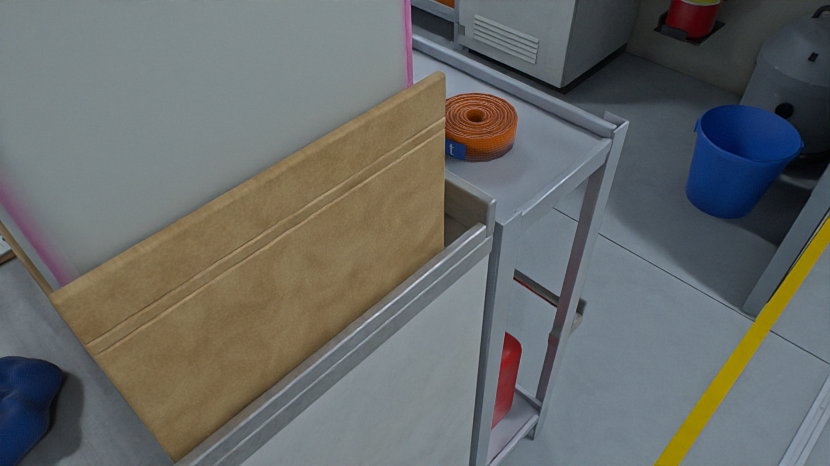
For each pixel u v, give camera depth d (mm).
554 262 1758
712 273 1714
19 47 255
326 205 438
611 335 1576
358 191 455
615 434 1386
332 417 579
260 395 497
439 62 933
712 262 1743
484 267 667
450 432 888
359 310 546
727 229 1834
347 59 399
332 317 518
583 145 779
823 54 1749
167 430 432
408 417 729
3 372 488
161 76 309
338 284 499
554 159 760
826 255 1751
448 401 809
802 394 1445
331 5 366
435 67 923
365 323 528
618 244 1804
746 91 2021
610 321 1607
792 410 1417
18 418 463
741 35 2215
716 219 1866
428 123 477
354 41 395
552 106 822
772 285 1501
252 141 374
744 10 2162
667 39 2427
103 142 304
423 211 540
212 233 368
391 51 426
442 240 596
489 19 2354
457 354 743
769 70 1863
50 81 271
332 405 566
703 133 1746
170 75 312
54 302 314
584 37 2218
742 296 1655
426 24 2809
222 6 314
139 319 360
